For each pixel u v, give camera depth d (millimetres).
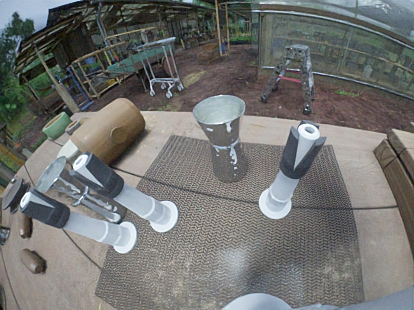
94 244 87
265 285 83
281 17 1699
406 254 76
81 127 120
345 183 149
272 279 87
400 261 74
